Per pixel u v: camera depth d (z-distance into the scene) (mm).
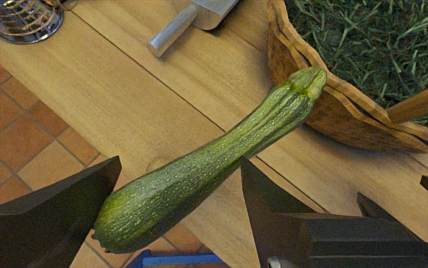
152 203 105
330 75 187
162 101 325
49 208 79
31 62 326
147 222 104
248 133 125
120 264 947
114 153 295
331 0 275
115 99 319
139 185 110
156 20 371
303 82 120
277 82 306
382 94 217
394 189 314
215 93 337
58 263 85
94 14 363
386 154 331
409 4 253
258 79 352
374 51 233
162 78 337
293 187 302
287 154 317
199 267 971
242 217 284
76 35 347
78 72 328
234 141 124
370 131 202
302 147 322
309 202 298
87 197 98
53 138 1090
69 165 1056
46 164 1048
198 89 337
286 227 60
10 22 310
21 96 1142
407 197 312
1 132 1077
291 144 322
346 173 315
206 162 117
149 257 850
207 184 116
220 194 291
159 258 851
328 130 283
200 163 116
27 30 323
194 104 328
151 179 112
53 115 1126
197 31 371
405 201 310
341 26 254
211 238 273
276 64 275
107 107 314
